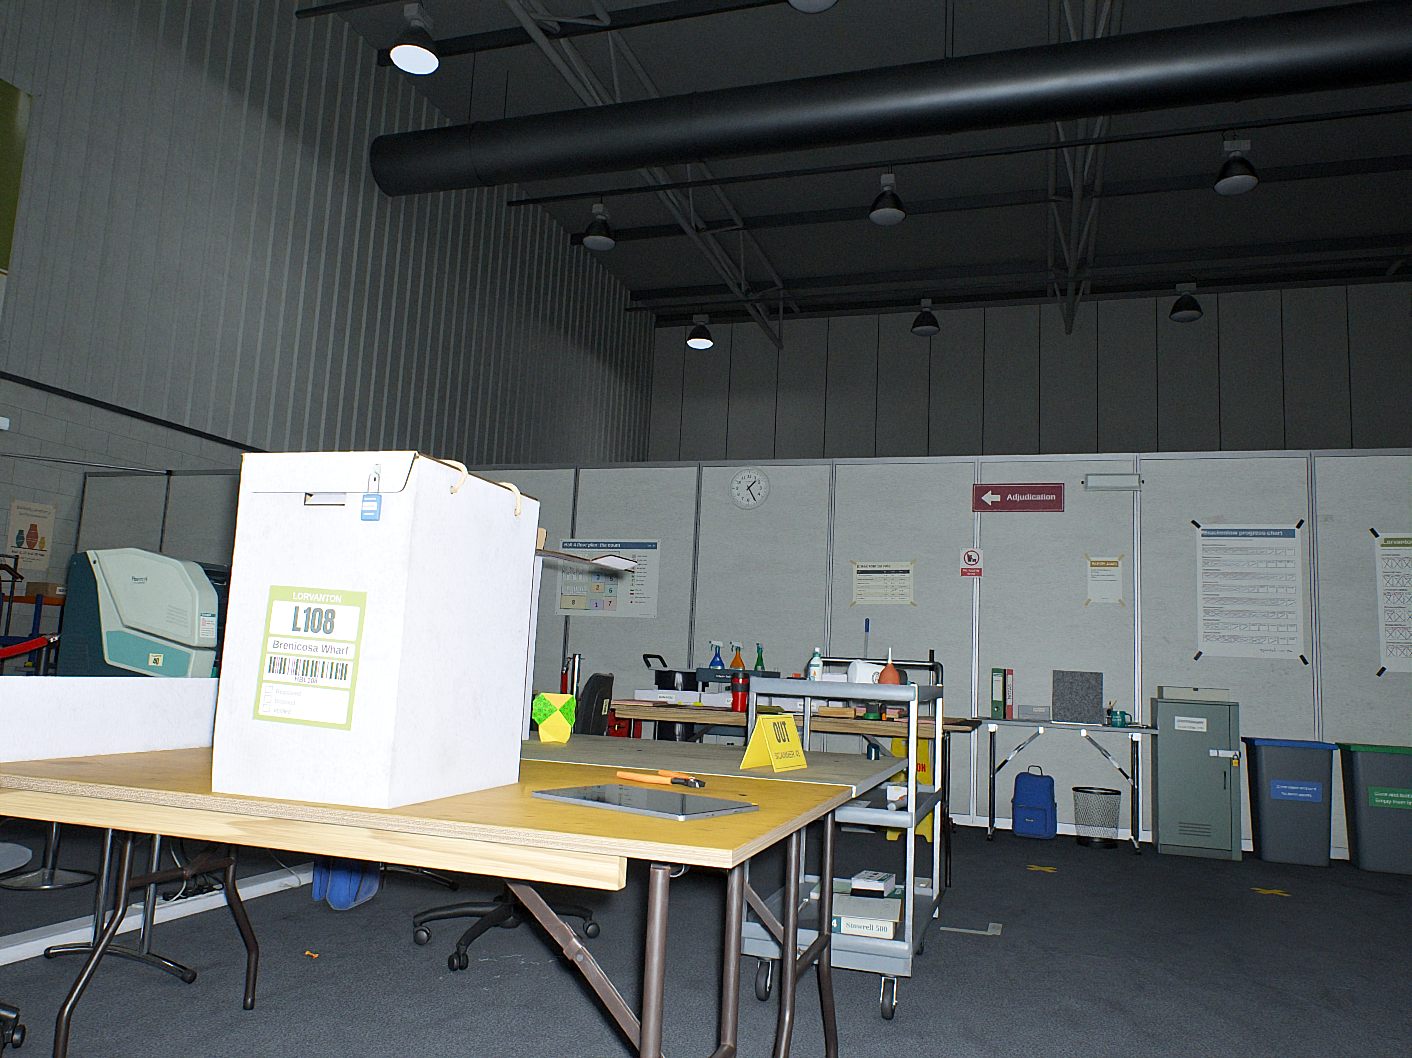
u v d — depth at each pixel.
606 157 12.825
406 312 14.554
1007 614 6.925
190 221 10.855
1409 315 19.000
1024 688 6.827
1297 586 6.407
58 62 9.436
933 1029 2.804
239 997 2.790
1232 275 19.967
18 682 1.468
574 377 19.721
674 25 13.037
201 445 11.006
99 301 9.831
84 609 3.183
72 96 9.535
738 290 19.400
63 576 9.467
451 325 15.690
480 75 14.366
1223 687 6.462
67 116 9.487
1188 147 15.357
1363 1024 3.028
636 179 17.215
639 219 18.751
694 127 12.315
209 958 3.124
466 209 16.014
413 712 1.235
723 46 13.426
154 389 10.471
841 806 2.934
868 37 13.089
